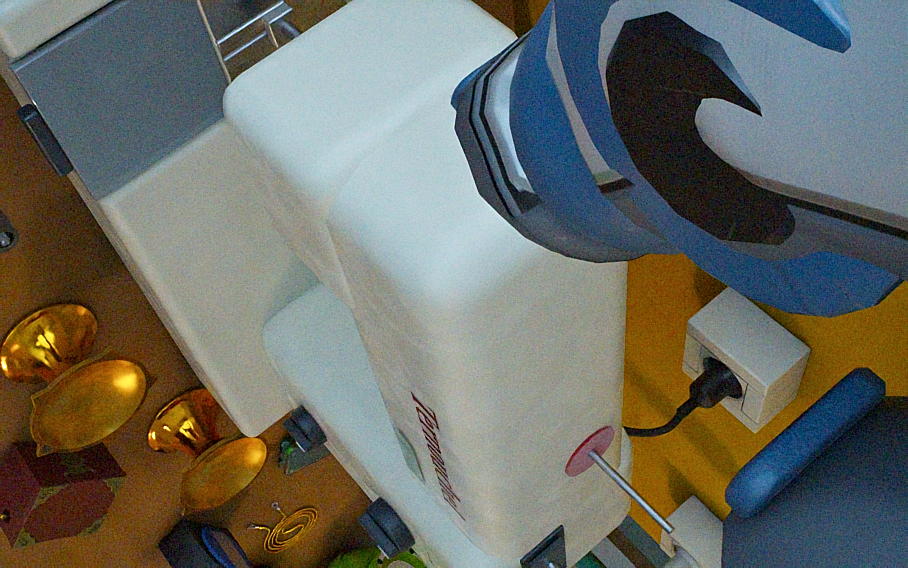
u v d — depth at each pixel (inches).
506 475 18.98
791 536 2.55
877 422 2.68
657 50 2.29
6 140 21.96
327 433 25.80
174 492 34.07
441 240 14.10
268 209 17.60
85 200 23.26
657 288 37.73
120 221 21.23
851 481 2.53
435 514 22.80
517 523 20.94
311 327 25.64
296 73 15.78
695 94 2.28
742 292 2.71
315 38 16.12
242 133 15.88
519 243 14.29
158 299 23.78
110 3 18.21
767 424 37.25
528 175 3.51
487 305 14.47
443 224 14.19
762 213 2.34
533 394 17.39
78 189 22.93
